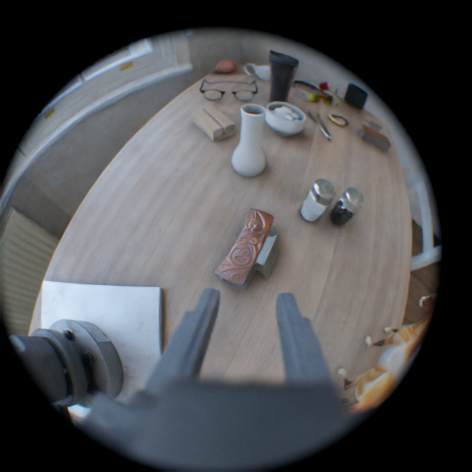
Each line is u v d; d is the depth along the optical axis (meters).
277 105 0.361
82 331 0.224
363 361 0.238
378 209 0.322
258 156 0.312
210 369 0.258
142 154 0.386
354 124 0.414
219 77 0.502
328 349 0.254
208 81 0.492
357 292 0.277
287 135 0.379
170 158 0.375
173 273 0.304
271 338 0.267
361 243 0.302
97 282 0.304
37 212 0.636
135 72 0.451
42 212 0.668
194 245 0.315
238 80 0.489
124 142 0.728
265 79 0.476
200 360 0.084
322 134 0.389
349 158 0.365
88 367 0.203
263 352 0.262
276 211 0.327
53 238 0.697
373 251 0.296
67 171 0.650
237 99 0.441
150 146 0.392
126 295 0.284
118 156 0.392
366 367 0.233
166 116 0.428
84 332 0.224
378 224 0.311
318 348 0.076
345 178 0.346
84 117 0.454
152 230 0.327
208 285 0.296
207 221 0.327
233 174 0.353
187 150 0.379
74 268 0.314
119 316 0.274
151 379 0.061
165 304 0.290
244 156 0.312
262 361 0.258
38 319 0.284
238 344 0.268
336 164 0.358
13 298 0.498
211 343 0.270
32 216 0.613
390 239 0.300
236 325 0.276
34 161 0.436
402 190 0.337
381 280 0.278
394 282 0.274
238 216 0.327
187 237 0.320
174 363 0.070
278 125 0.345
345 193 0.251
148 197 0.348
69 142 0.544
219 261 0.306
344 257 0.296
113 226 0.335
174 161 0.371
